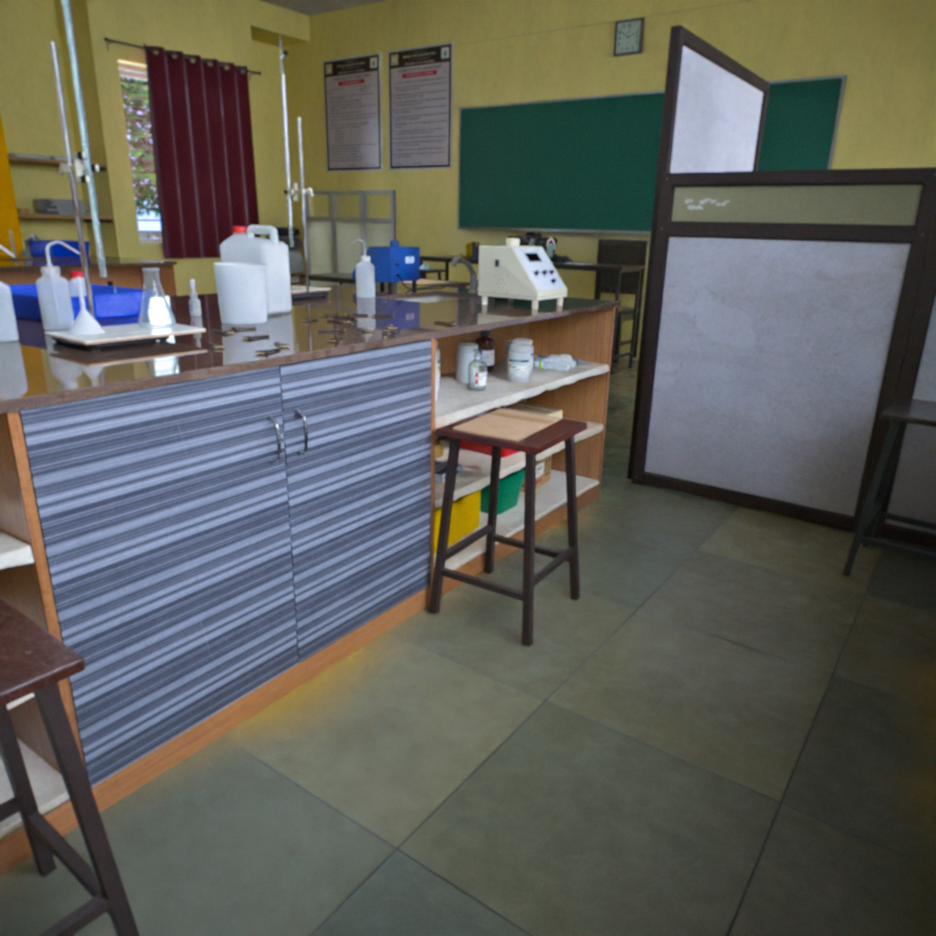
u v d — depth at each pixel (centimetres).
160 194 741.5
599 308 293.9
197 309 228.8
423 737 176.9
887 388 283.1
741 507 329.7
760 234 295.8
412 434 212.3
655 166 664.0
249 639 176.3
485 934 128.1
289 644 188.1
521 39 709.4
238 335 193.0
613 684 199.3
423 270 652.0
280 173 930.4
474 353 269.2
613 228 701.8
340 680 198.1
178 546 154.2
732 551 284.1
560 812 155.2
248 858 142.1
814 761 172.0
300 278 930.3
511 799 158.4
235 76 780.1
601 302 303.0
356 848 145.0
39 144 697.7
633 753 173.2
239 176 806.3
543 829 150.7
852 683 202.3
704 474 337.1
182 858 141.8
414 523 222.2
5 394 123.7
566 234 733.6
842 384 293.7
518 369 272.2
